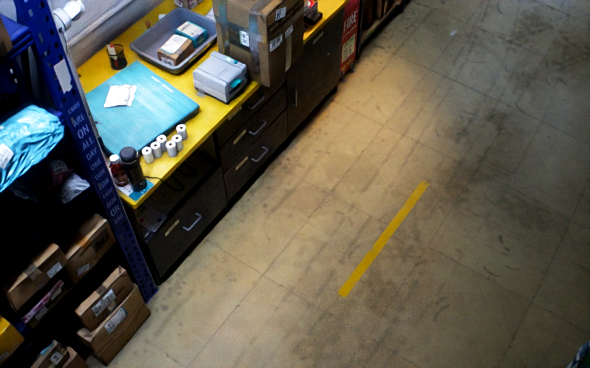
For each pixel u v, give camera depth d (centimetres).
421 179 345.4
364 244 320.1
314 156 354.7
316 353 284.5
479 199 337.3
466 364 280.6
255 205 334.3
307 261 313.9
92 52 298.6
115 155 238.8
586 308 296.9
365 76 394.4
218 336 289.1
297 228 325.7
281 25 263.1
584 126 371.2
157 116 264.9
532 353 283.2
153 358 281.7
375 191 340.3
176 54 283.2
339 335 289.9
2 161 170.1
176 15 307.8
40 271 210.7
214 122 270.2
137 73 281.2
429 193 339.6
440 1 444.0
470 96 384.9
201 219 307.2
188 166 295.9
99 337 260.9
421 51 409.7
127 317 273.9
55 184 211.1
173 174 293.7
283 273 309.7
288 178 345.3
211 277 308.0
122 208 246.4
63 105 190.9
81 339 260.9
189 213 293.8
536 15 437.4
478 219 329.4
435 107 378.7
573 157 356.0
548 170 349.9
